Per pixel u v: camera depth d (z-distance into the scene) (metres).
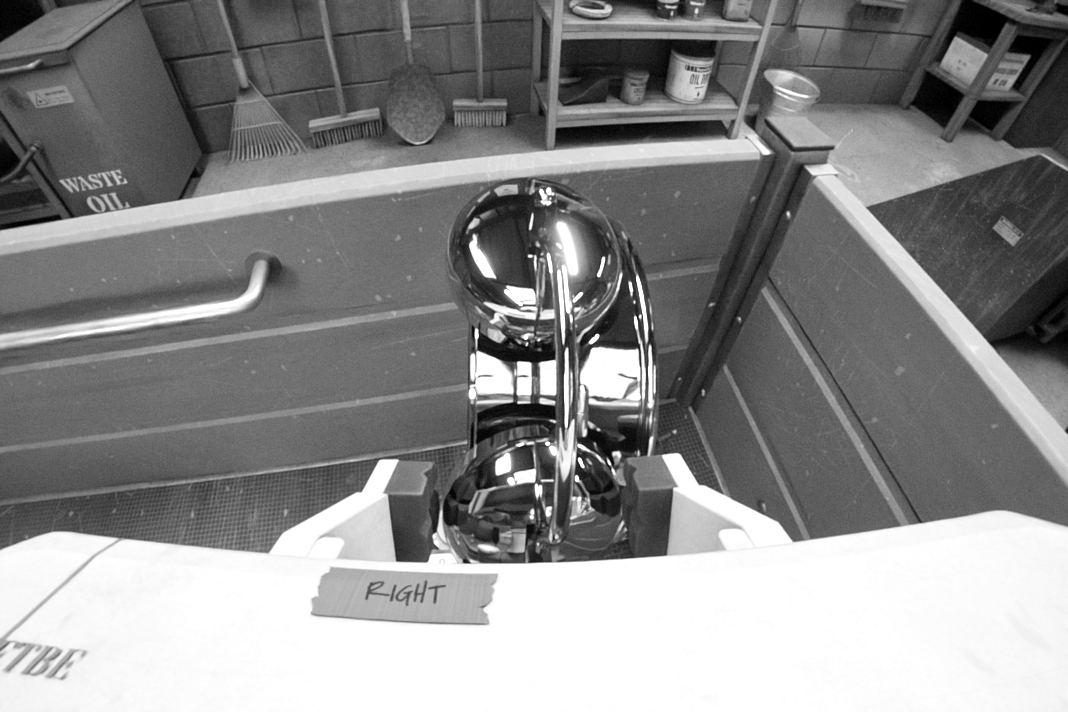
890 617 0.052
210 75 1.723
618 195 0.337
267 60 1.748
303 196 0.286
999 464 0.204
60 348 0.312
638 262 0.146
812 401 0.349
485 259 0.115
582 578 0.064
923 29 2.251
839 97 2.471
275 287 0.324
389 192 0.295
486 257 0.116
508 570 0.067
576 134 2.066
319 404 0.435
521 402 0.133
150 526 0.437
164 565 0.062
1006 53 2.049
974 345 0.222
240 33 1.652
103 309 0.299
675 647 0.052
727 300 0.436
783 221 0.362
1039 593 0.051
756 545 0.079
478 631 0.055
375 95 1.965
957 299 1.270
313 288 0.333
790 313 0.372
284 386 0.401
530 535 0.106
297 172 1.834
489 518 0.108
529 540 0.105
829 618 0.053
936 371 0.239
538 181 0.134
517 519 0.108
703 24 1.698
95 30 1.183
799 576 0.061
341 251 0.317
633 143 2.037
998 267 1.135
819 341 0.336
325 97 1.915
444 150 1.948
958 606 0.052
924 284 0.252
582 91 1.897
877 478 0.288
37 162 1.237
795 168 0.333
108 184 1.350
